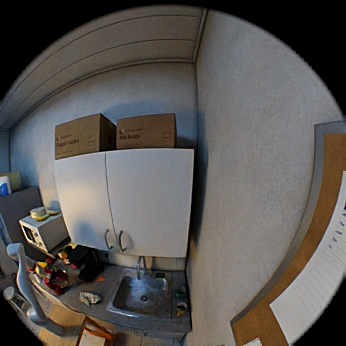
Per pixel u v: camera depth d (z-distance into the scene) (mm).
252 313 112
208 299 360
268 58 65
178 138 710
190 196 509
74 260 671
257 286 143
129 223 559
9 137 613
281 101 92
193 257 746
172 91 611
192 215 862
